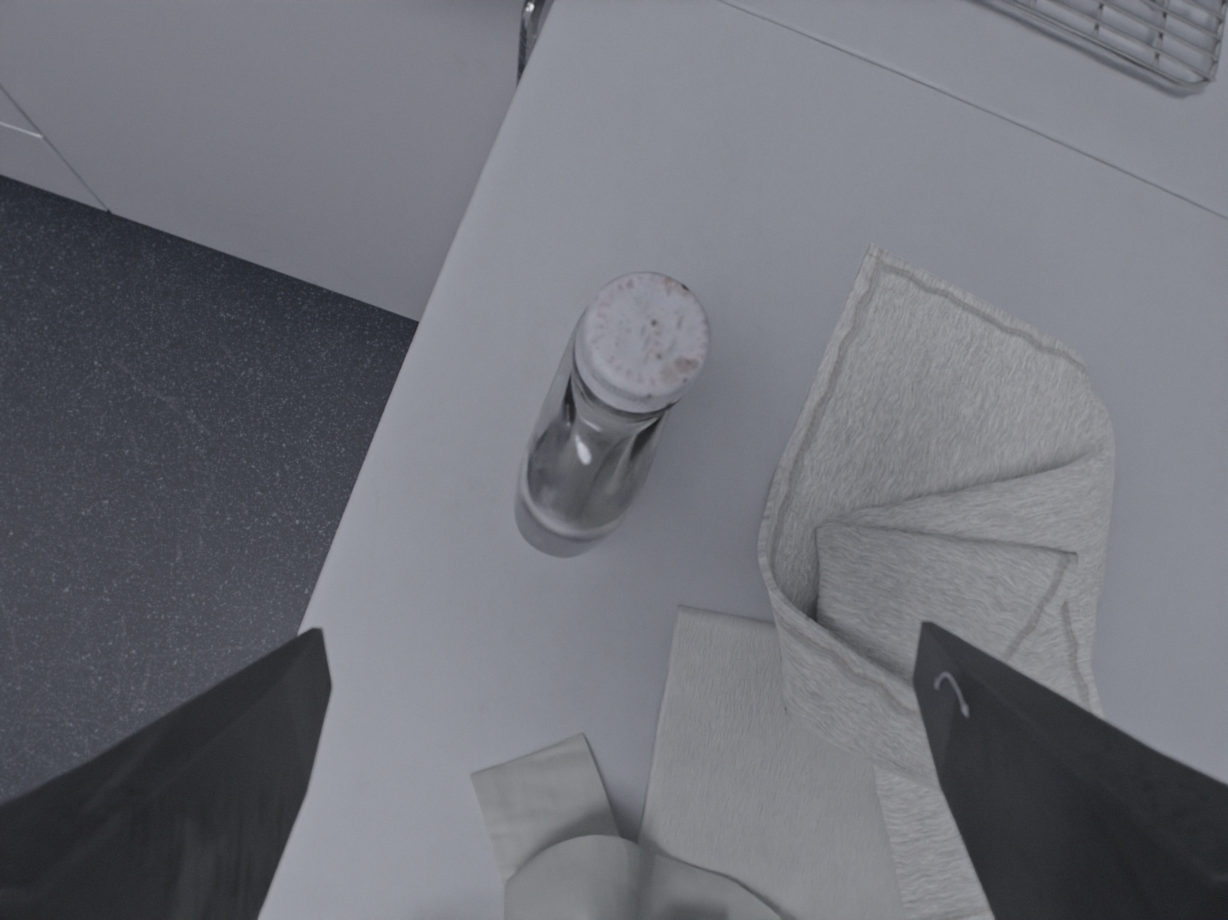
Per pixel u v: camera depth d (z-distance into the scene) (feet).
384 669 1.060
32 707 3.628
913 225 1.262
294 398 4.005
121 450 3.856
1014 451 1.209
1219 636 1.228
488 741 1.064
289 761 0.360
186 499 3.864
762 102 1.260
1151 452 1.259
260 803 0.337
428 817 1.039
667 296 0.647
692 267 1.202
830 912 1.084
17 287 3.901
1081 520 1.131
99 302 3.945
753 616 1.135
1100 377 1.267
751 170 1.239
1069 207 1.307
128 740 0.300
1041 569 1.086
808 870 1.089
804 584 1.133
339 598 1.066
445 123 2.185
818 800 1.105
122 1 2.067
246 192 3.009
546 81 1.217
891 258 1.236
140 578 3.781
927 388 1.211
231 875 0.318
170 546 3.821
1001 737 0.328
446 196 2.574
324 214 2.986
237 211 3.210
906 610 1.084
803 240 1.233
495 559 1.101
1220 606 1.236
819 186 1.250
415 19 1.818
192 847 0.293
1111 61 1.367
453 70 1.956
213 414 3.940
